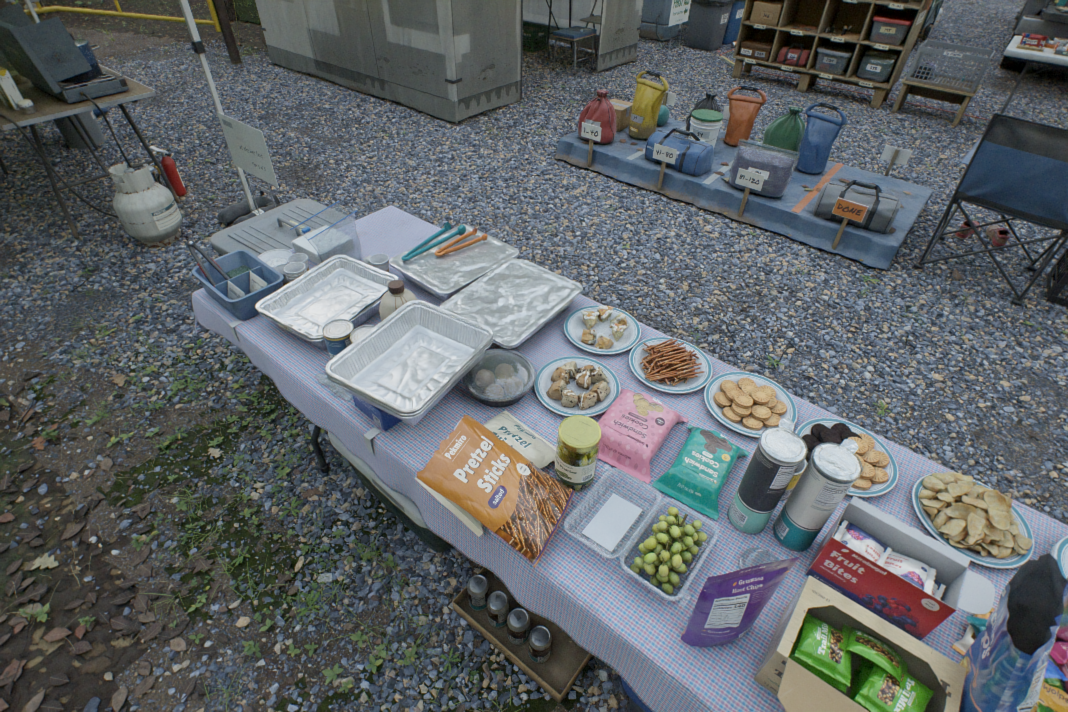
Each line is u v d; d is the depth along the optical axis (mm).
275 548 1835
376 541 1872
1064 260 3051
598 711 1497
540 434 1276
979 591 865
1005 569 1044
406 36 4713
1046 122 5345
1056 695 838
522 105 5350
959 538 1055
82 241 3304
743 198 3548
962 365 2603
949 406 2402
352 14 4993
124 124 4773
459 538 1192
